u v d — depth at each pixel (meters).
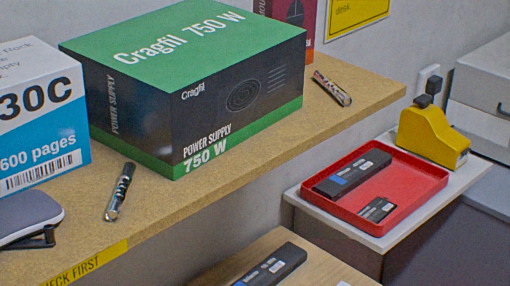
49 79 0.725
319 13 1.245
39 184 0.768
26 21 0.830
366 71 1.041
